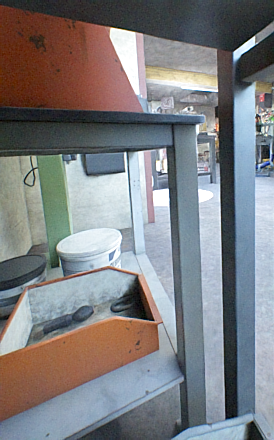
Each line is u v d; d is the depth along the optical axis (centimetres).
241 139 24.7
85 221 140.1
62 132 24.2
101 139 26.1
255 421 25.0
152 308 43.3
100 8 15.2
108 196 144.8
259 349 55.2
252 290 27.9
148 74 476.1
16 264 54.6
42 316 47.1
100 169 136.4
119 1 14.6
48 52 25.2
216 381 48.0
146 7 15.3
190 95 830.4
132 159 74.5
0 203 92.6
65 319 45.1
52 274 67.2
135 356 37.7
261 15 16.8
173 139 30.1
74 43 26.2
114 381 34.5
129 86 29.5
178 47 399.5
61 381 32.7
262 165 399.0
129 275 54.8
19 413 30.7
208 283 83.9
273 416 41.2
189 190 31.9
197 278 34.1
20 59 24.1
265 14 16.7
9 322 35.5
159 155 664.2
